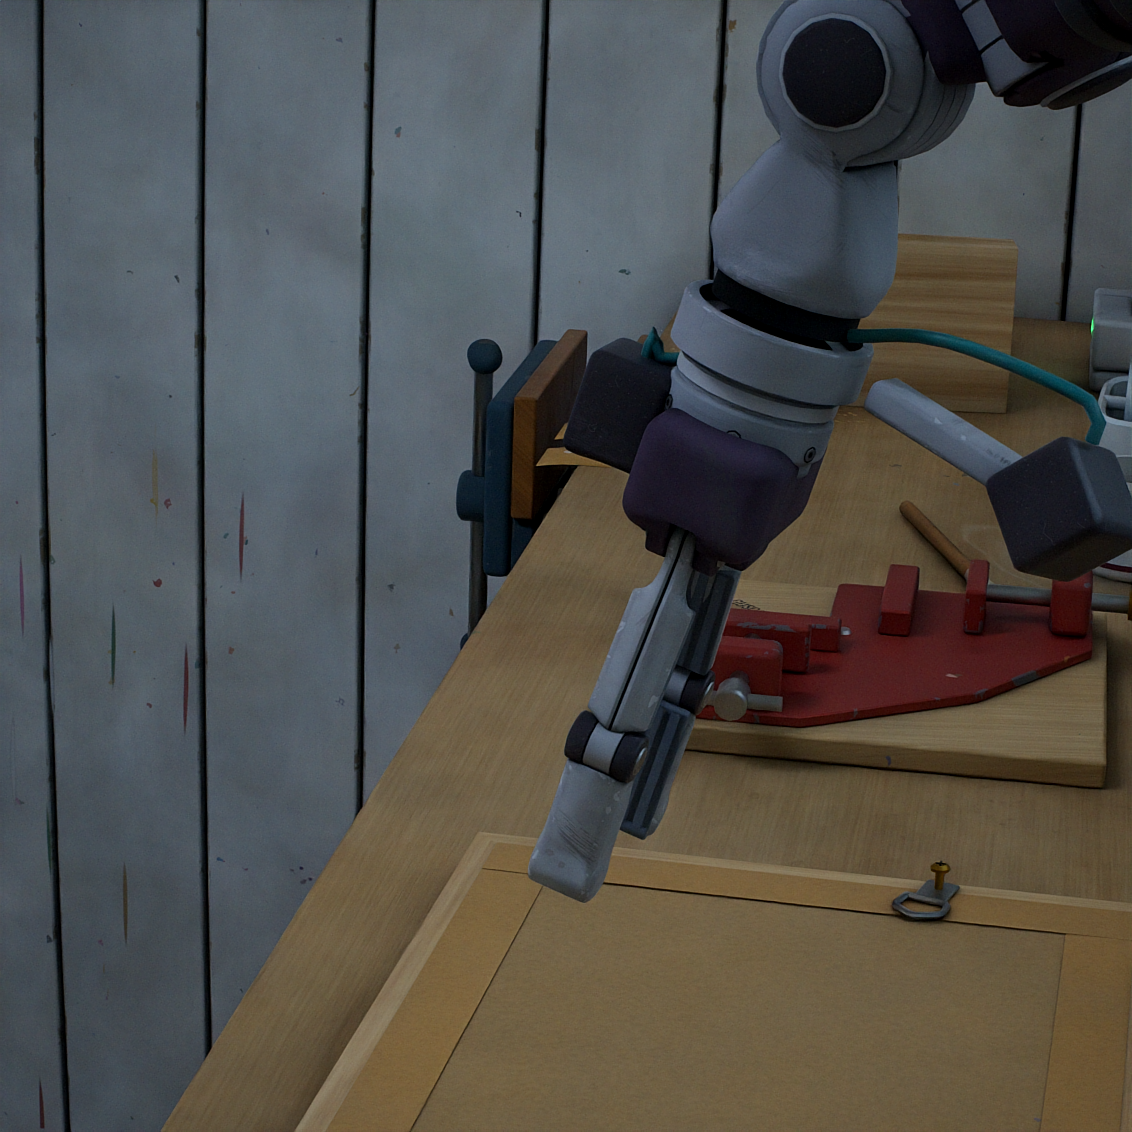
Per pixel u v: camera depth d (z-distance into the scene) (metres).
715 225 0.662
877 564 1.444
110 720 2.182
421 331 2.046
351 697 2.146
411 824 1.115
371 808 1.128
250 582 2.128
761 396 0.663
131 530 2.128
